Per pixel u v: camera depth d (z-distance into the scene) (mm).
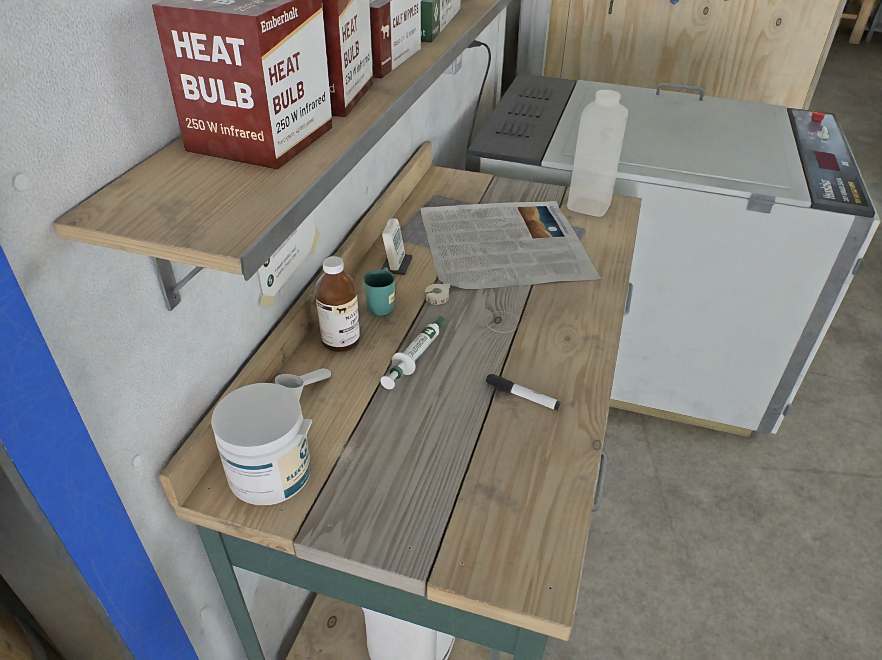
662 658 1679
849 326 2741
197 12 669
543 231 1550
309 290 1250
